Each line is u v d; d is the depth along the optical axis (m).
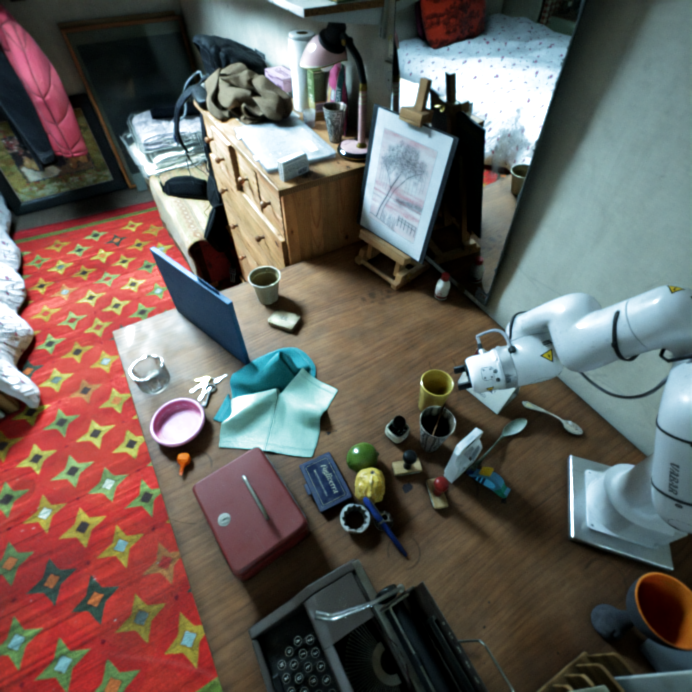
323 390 1.021
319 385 1.030
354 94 1.355
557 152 0.829
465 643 0.694
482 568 0.769
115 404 1.837
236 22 1.952
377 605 0.661
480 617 0.718
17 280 2.154
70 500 1.558
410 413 0.985
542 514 0.834
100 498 1.565
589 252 0.856
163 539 1.473
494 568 0.769
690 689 0.497
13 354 1.877
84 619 1.314
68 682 1.213
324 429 0.955
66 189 2.881
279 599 0.732
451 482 0.870
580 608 0.729
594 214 0.814
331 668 0.601
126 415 1.801
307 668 0.621
